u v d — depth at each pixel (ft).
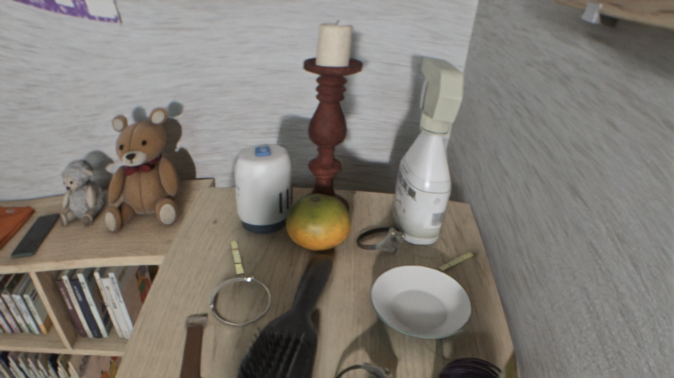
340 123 1.592
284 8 1.967
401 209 1.830
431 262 1.834
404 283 1.669
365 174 3.079
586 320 1.182
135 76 2.206
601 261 1.090
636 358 0.934
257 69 2.321
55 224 2.583
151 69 2.187
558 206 1.330
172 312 1.528
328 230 1.661
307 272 1.629
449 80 1.320
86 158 2.663
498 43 1.691
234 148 2.834
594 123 1.022
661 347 0.833
